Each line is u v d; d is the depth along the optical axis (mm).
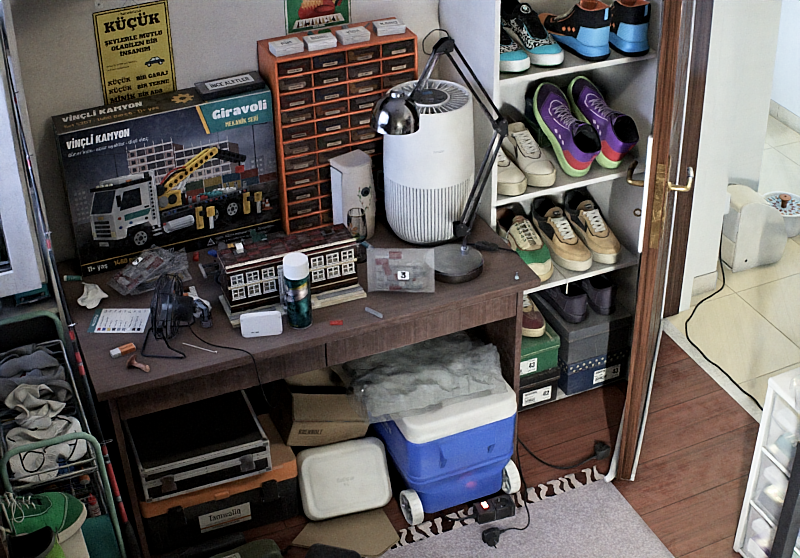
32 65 2893
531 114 3538
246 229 3252
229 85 3052
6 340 3228
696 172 3916
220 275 2967
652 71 3315
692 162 3875
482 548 3247
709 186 4077
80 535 2444
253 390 3543
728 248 4421
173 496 3112
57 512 2406
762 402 3778
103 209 3036
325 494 3307
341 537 3279
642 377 3264
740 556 3198
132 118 2946
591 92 3480
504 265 3142
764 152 5292
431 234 3177
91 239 3063
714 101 3795
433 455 3207
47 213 3113
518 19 3237
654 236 3021
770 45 4254
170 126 3002
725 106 3924
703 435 3647
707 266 4274
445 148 3044
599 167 3458
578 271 3583
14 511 2351
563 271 3584
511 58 3104
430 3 3292
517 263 3150
